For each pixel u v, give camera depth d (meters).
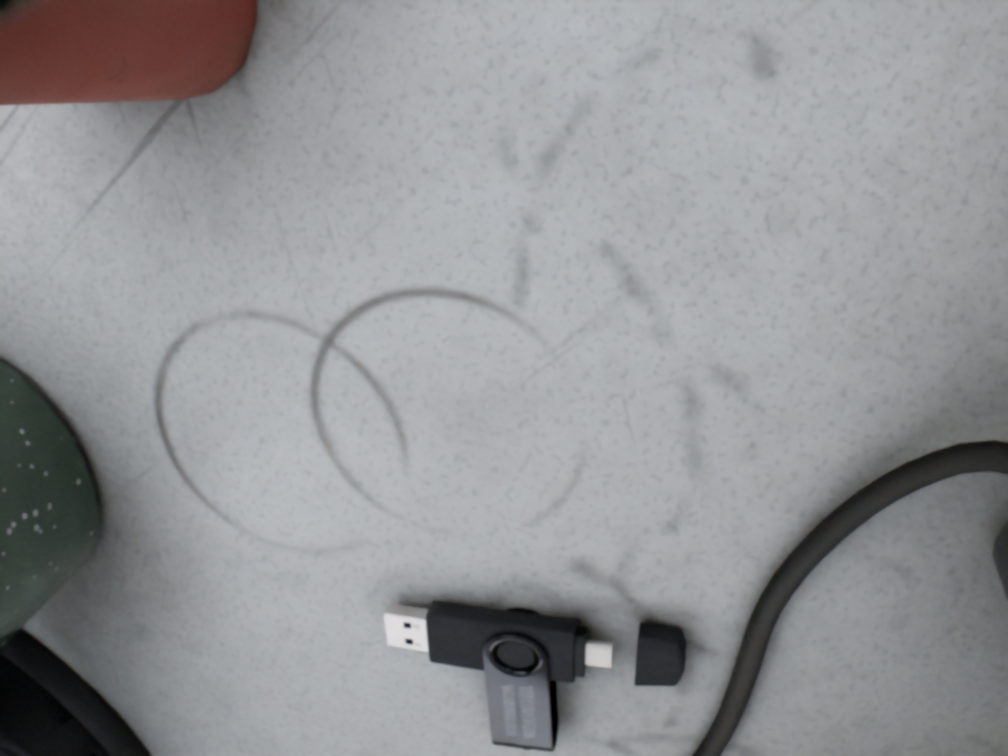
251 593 0.226
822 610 0.187
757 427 0.181
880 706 0.188
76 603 0.248
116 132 0.204
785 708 0.195
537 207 0.183
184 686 0.244
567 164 0.180
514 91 0.179
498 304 0.189
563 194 0.181
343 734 0.232
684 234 0.177
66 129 0.208
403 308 0.195
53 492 0.212
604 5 0.172
